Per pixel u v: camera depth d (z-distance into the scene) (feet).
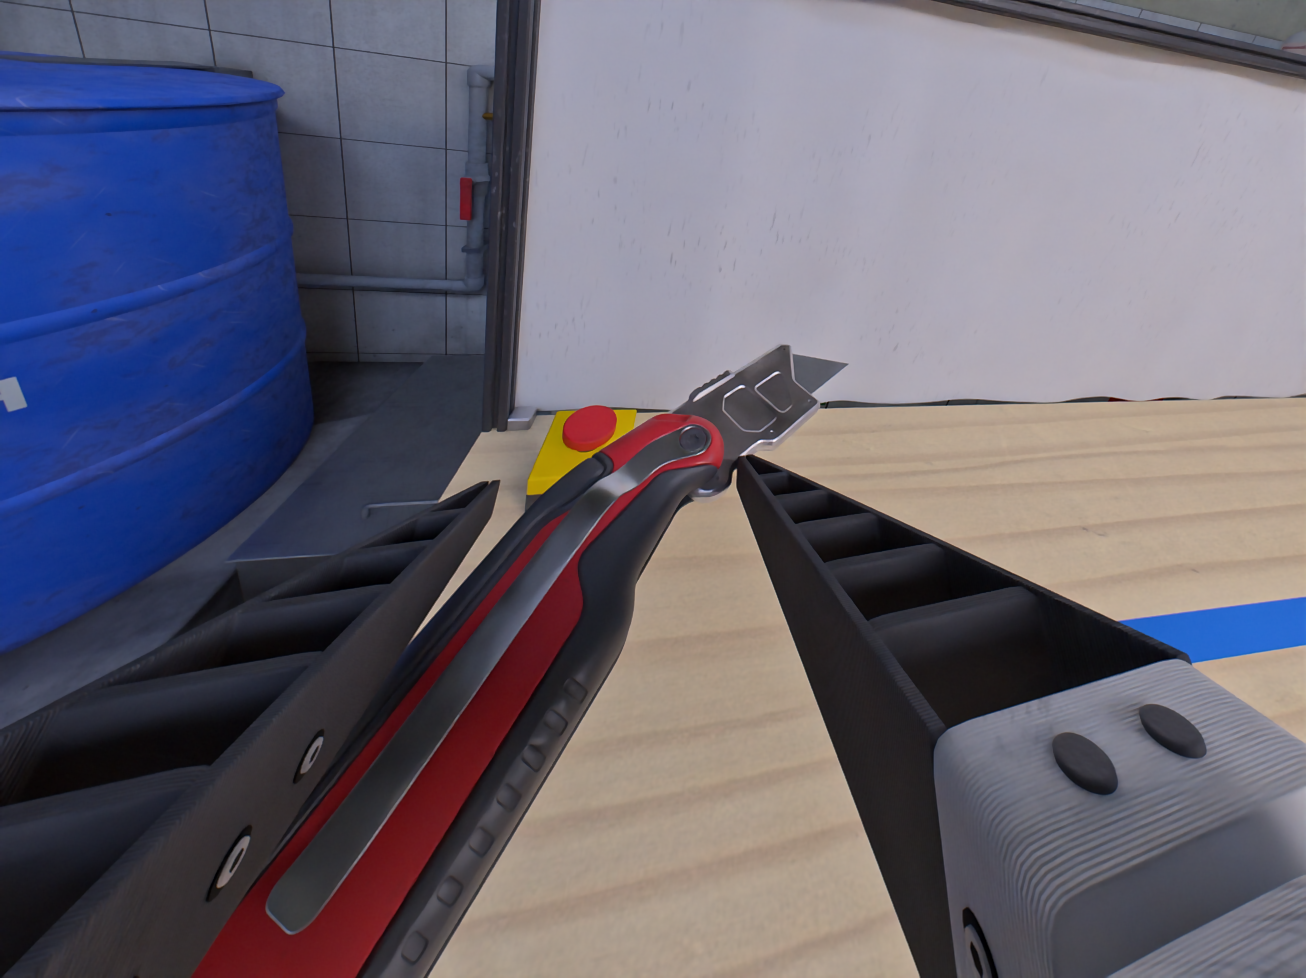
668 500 0.320
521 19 0.899
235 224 2.007
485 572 0.261
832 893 0.607
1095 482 1.399
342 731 0.166
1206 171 1.498
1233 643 0.992
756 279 1.337
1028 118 1.295
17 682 1.662
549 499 0.305
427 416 2.766
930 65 1.188
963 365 1.648
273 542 1.982
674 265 1.259
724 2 1.029
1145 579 1.110
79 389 1.648
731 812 0.662
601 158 1.125
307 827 0.176
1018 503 1.279
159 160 1.680
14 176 1.386
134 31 2.564
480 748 0.200
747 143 1.157
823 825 0.662
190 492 2.071
